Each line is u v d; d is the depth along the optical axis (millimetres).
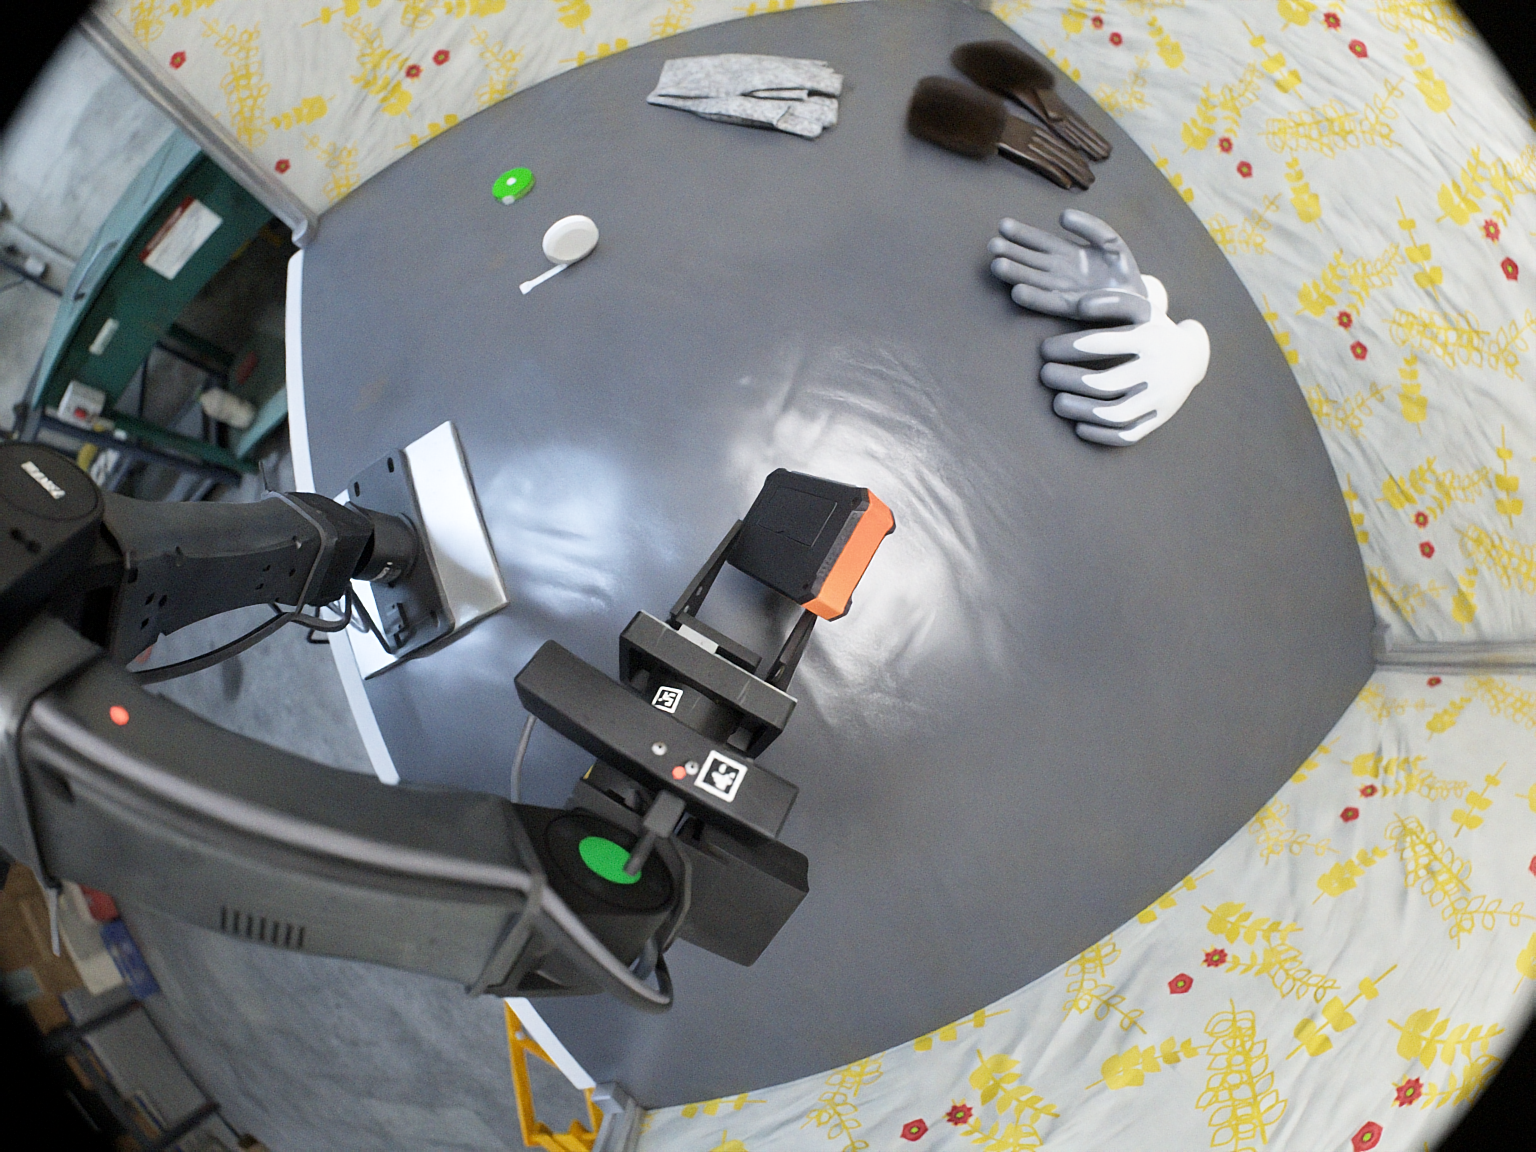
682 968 385
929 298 441
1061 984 355
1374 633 398
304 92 286
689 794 191
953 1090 289
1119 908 384
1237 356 439
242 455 1095
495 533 422
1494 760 136
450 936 110
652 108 471
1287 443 429
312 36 223
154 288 474
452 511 414
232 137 258
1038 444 427
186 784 56
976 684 408
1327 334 361
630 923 150
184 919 55
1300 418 433
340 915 88
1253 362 439
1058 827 395
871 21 493
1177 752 399
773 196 454
